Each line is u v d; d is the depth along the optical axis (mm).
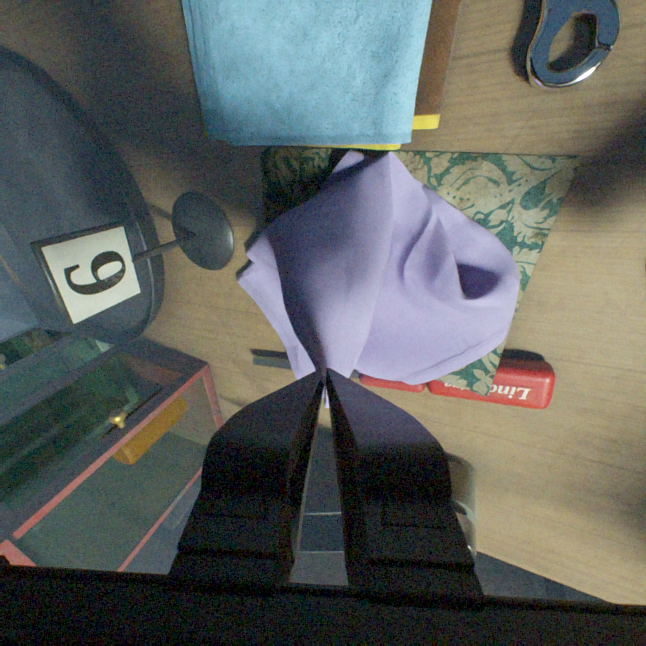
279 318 284
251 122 190
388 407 91
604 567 274
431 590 51
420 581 53
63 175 308
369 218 169
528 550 303
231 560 56
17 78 271
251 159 225
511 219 176
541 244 176
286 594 54
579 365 201
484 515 305
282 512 63
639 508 232
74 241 179
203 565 55
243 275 272
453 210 180
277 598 51
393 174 182
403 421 81
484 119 161
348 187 180
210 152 236
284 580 70
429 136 174
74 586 53
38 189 336
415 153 180
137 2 205
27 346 415
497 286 173
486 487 286
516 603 53
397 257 199
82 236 183
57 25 238
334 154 198
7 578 56
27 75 242
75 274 185
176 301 342
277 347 311
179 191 267
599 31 124
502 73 150
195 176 252
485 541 323
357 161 184
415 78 143
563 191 161
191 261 302
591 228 165
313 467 306
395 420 82
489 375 208
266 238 228
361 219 170
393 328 235
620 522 245
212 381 387
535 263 182
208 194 256
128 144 265
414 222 192
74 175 301
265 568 55
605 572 276
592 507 249
